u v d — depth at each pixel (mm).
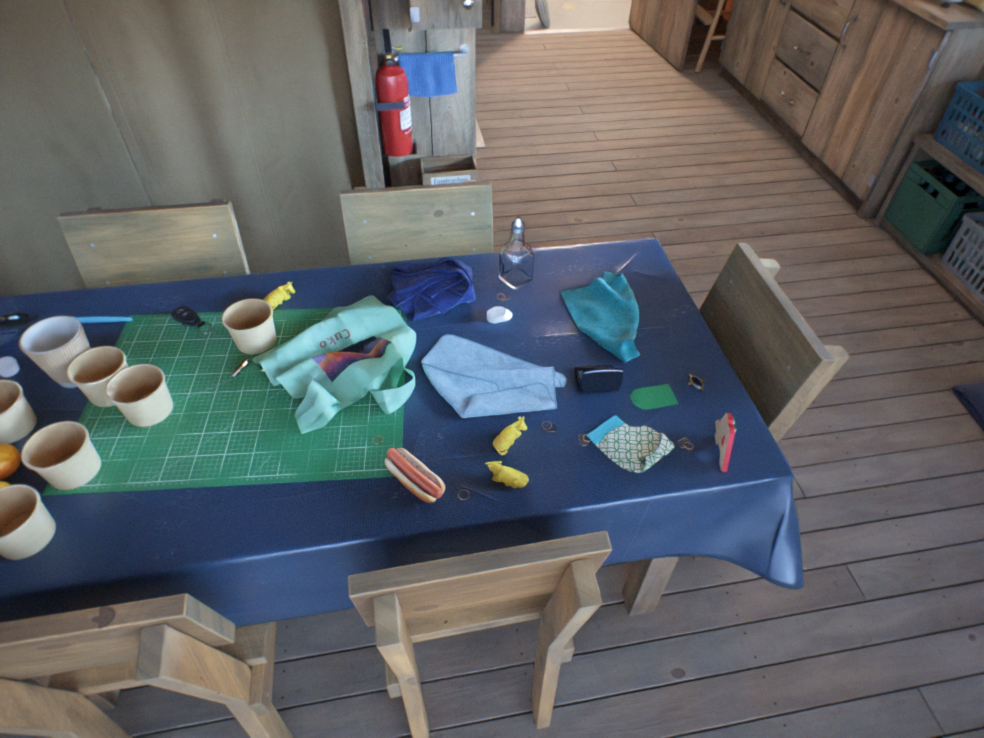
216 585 1046
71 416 1198
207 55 1970
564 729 1537
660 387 1283
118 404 1124
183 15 1882
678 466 1150
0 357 1297
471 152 2487
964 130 2635
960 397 2302
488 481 1120
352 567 1085
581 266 1553
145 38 1923
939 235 2740
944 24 2480
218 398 1234
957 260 2747
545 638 1239
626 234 2974
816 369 1226
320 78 2083
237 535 1035
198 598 1065
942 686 1627
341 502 1083
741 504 1197
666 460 1160
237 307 1320
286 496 1090
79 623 840
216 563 1004
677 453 1172
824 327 2559
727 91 4102
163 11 1879
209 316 1394
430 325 1395
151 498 1081
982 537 1924
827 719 1567
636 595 1644
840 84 3114
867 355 2454
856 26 2970
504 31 4722
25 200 2201
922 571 1843
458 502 1087
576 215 3074
